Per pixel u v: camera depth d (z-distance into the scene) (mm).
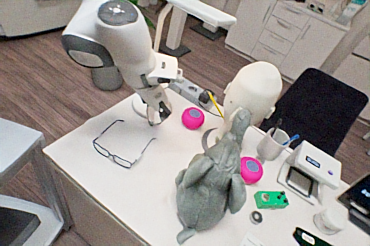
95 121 729
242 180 487
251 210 654
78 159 622
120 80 1910
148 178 638
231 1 3156
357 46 2298
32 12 1992
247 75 561
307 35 2478
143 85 513
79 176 589
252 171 687
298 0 2526
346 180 1921
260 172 693
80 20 415
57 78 1857
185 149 745
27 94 1658
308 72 1298
